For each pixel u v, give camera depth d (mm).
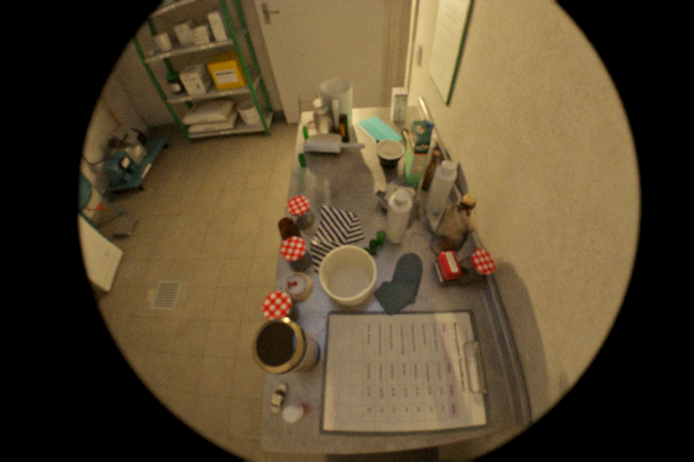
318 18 1695
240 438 980
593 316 258
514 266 442
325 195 719
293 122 2436
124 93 2073
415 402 412
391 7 1670
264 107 2432
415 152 612
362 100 2260
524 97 380
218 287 1458
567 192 308
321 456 948
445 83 702
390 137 869
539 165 362
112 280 1453
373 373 445
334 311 520
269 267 1535
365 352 469
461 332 483
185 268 1536
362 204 695
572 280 301
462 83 607
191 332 1292
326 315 518
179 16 1656
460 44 576
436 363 451
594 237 265
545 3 283
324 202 703
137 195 1946
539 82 339
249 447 955
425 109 903
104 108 1819
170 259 1576
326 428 390
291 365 318
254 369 1186
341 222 648
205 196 1909
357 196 713
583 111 266
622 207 221
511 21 377
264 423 396
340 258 552
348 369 451
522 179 408
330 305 531
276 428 391
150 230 1723
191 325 1316
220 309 1377
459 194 655
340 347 476
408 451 953
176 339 1264
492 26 438
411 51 1045
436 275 564
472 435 372
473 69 541
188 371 1164
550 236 346
